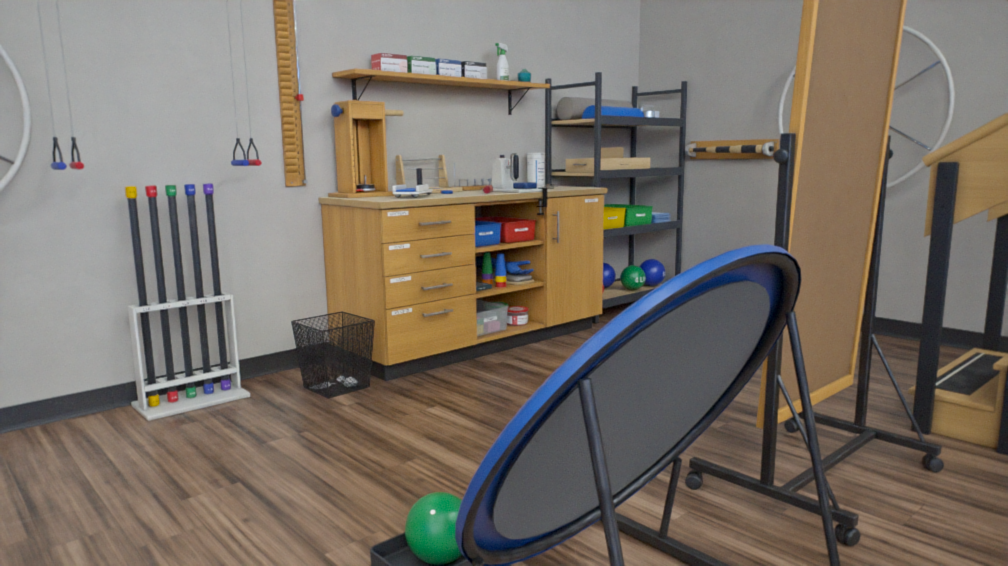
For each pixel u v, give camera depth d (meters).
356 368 3.121
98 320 2.886
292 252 3.415
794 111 1.839
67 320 2.812
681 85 4.651
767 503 2.091
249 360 3.337
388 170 3.716
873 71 2.093
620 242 5.097
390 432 2.666
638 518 2.014
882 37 2.092
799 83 1.820
